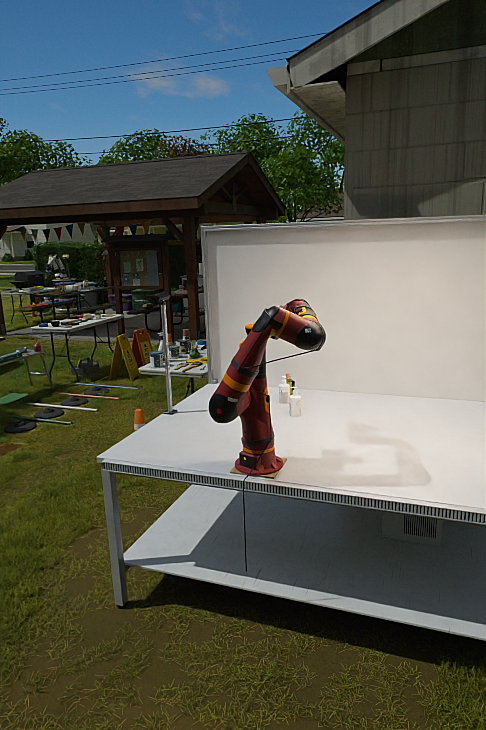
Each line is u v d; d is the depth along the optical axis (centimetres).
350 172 307.6
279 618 251.6
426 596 228.6
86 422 530.7
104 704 208.0
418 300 301.7
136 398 602.3
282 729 195.1
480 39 270.8
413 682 213.5
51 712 205.3
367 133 299.7
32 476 412.1
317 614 253.4
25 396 612.5
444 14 273.6
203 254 337.6
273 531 282.6
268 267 327.7
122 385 657.6
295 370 337.4
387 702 204.8
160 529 288.2
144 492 381.3
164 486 389.5
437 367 306.8
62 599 268.6
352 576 243.5
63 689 215.6
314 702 205.9
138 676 220.8
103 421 527.6
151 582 281.1
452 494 197.5
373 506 198.0
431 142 289.5
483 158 282.6
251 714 201.2
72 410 572.1
